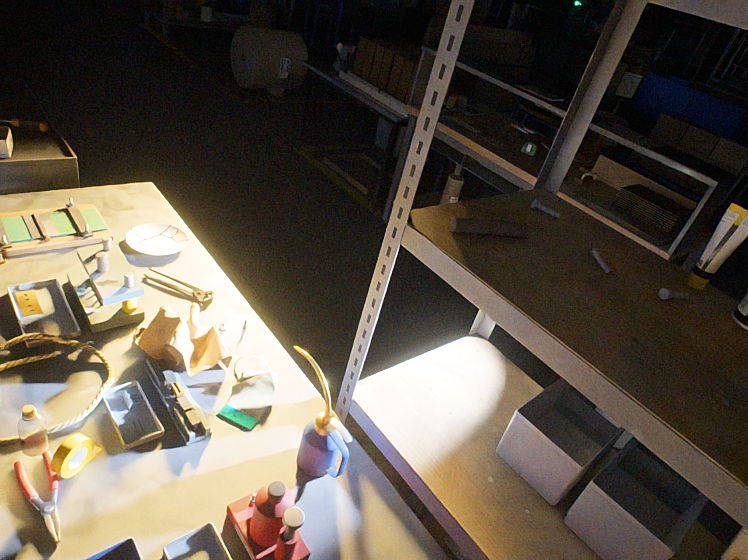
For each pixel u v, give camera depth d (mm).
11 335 1074
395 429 1044
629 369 663
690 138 5679
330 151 4706
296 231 3432
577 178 2857
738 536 890
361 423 1077
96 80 4800
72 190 1567
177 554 803
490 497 964
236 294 1347
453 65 717
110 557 778
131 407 997
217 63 6126
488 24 13571
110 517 827
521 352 2926
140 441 936
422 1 12327
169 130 4271
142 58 5633
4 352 1036
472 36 5162
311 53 7631
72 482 858
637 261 939
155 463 919
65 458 827
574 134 1069
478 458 1032
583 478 1052
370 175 4438
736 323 832
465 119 3384
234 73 5676
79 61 5106
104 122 4111
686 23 18777
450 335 2903
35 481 846
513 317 726
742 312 827
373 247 3493
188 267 1393
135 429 958
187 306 1268
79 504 832
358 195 4094
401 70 3653
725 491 557
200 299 1283
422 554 896
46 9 6316
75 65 4991
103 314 1146
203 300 1277
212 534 839
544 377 2793
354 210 3869
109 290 1120
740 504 548
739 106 7217
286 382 1142
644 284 870
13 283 1196
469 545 893
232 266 2958
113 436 942
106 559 774
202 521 855
